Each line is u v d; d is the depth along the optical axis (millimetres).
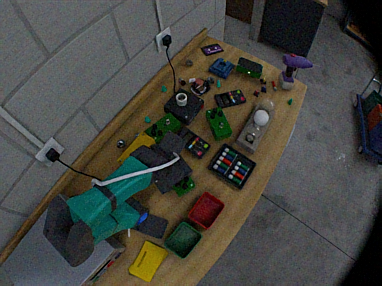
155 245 652
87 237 325
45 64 484
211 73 939
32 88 490
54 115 601
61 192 787
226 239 626
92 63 611
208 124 826
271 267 1204
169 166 489
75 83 602
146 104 917
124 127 884
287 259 1197
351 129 1505
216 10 1020
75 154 779
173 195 727
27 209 695
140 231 679
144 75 858
